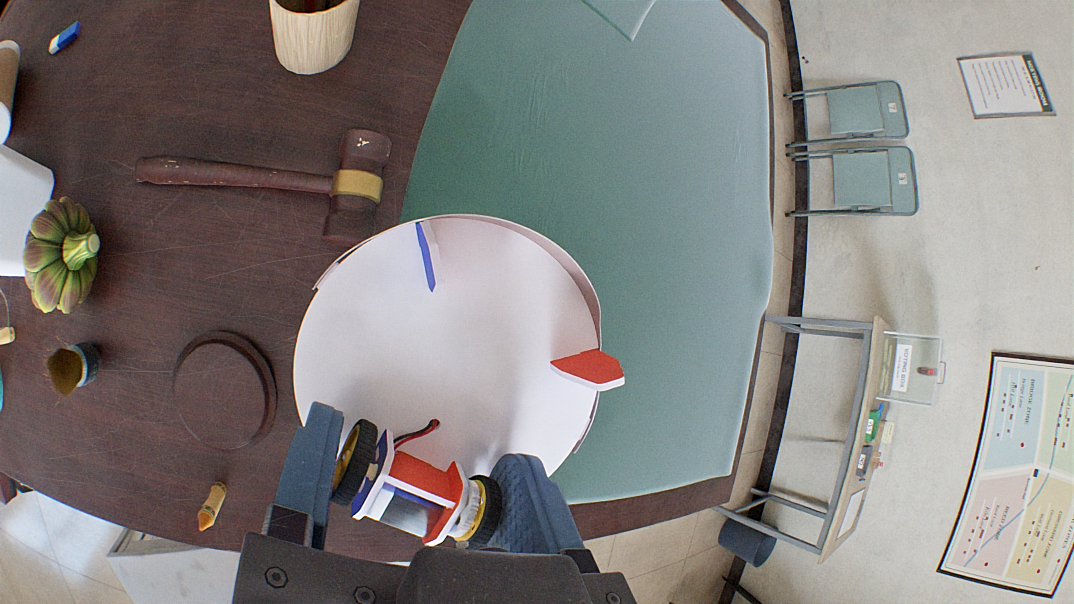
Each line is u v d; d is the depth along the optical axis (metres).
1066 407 0.715
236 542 0.256
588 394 0.165
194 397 0.226
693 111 0.568
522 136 0.412
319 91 0.287
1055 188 0.791
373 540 0.343
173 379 0.220
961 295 1.330
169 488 0.217
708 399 0.620
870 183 1.752
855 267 1.893
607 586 0.088
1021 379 0.979
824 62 2.053
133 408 0.198
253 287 0.275
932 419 1.387
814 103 2.148
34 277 0.082
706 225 0.591
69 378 0.122
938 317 1.438
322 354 0.115
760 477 2.197
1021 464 0.886
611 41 0.471
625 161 0.494
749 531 1.888
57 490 0.111
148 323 0.211
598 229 0.476
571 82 0.441
